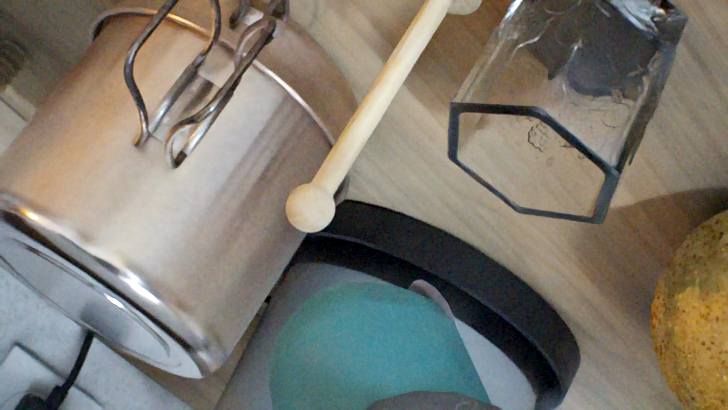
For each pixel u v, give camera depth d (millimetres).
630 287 419
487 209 426
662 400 504
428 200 447
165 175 334
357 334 139
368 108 251
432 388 132
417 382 132
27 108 629
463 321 460
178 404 733
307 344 141
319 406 132
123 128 337
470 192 420
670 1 266
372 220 473
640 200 358
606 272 418
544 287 462
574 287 446
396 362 134
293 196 238
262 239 359
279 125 359
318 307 146
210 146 343
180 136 339
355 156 247
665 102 304
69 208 323
